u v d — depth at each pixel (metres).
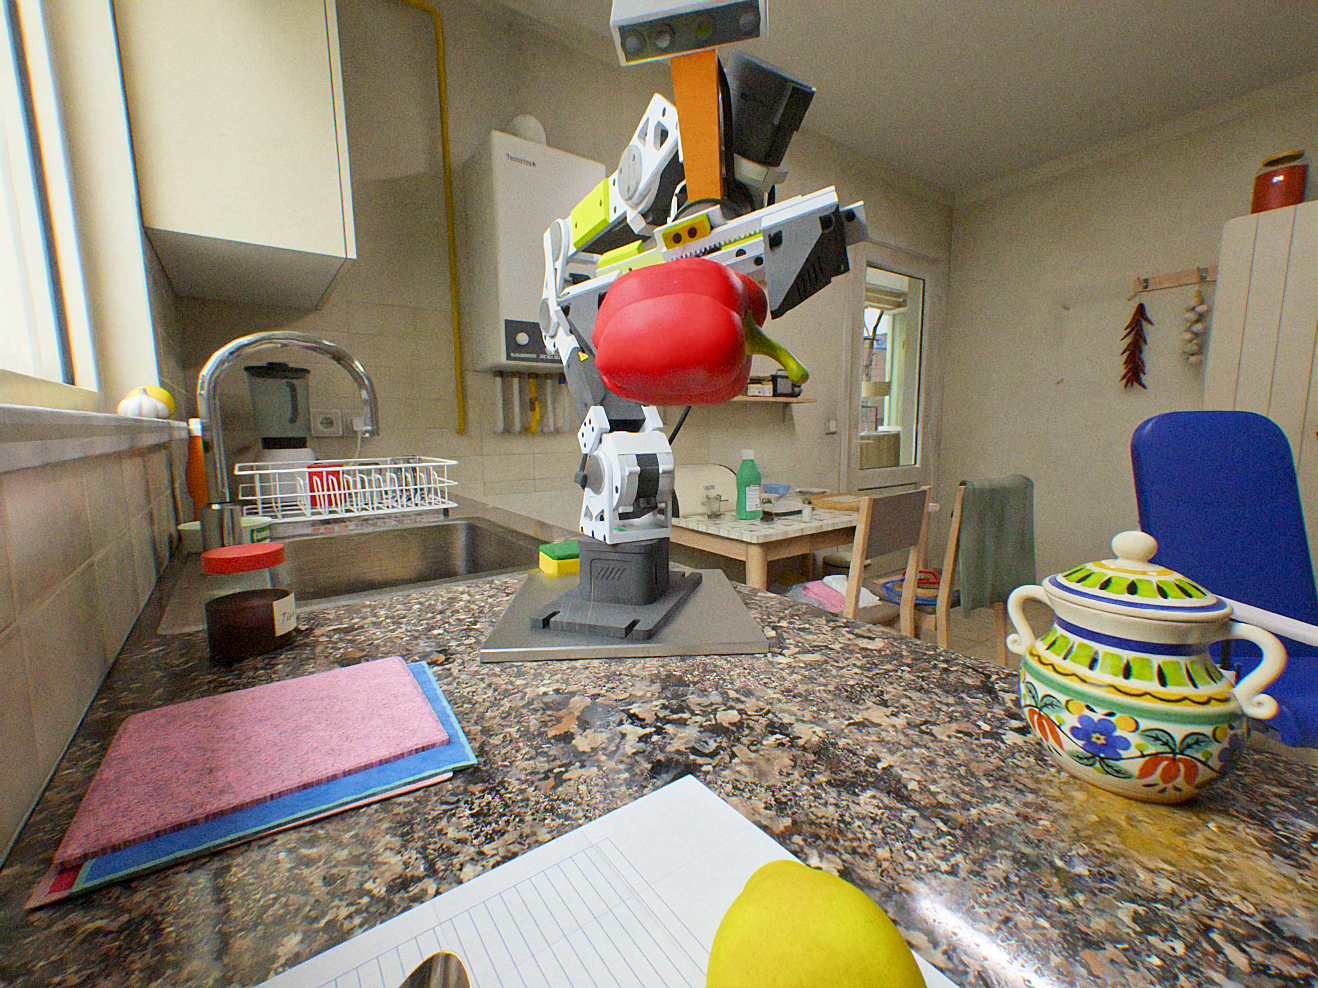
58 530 0.407
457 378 1.950
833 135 2.974
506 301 1.774
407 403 1.903
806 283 0.301
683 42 0.340
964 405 3.801
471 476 2.050
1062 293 3.316
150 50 1.003
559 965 0.223
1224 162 2.765
